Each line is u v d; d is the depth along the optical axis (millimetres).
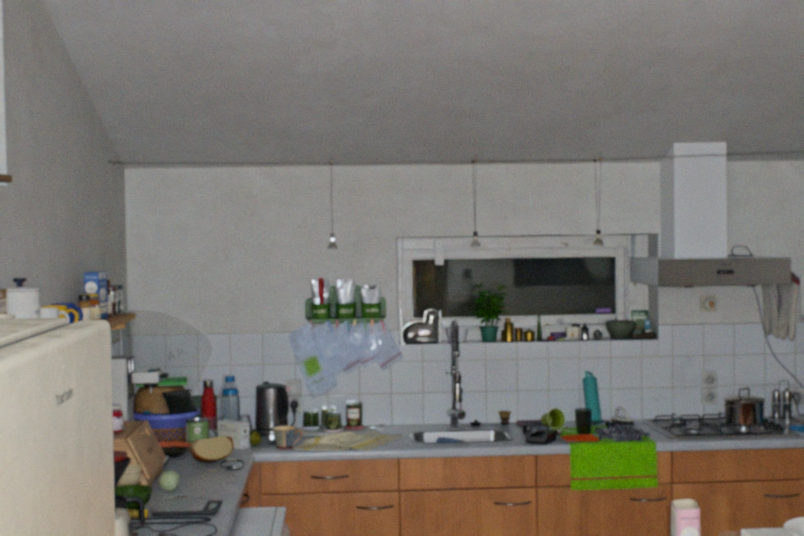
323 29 4216
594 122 5102
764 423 5211
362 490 4956
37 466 1252
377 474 4958
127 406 4599
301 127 5049
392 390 5534
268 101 4784
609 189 5576
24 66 3714
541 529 5009
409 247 5687
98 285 4265
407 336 5575
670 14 4194
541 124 5103
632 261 5535
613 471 4978
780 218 5632
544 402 5581
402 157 5418
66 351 1393
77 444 1444
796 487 5072
